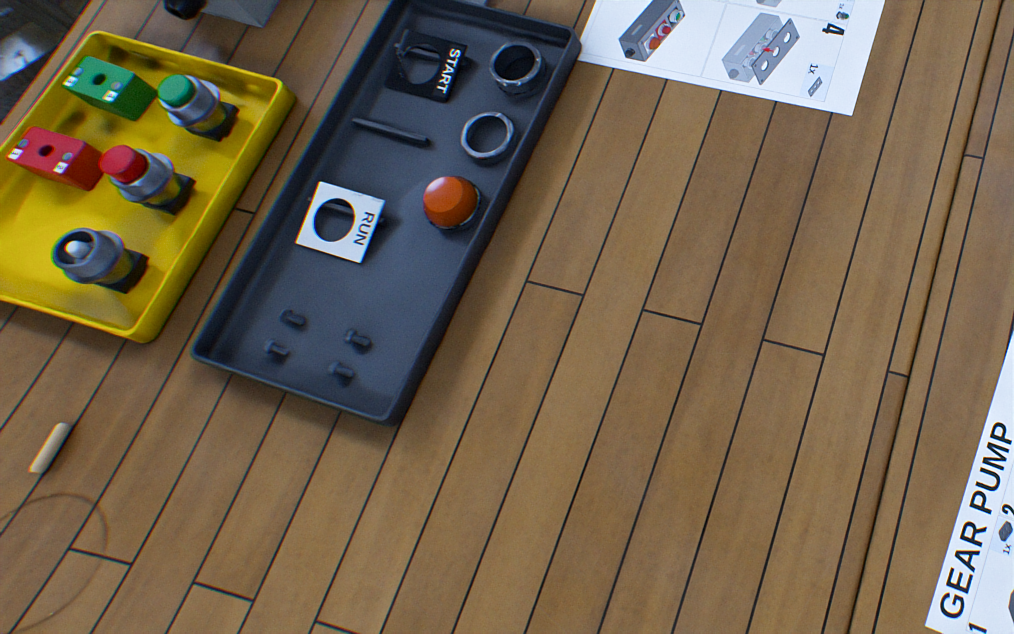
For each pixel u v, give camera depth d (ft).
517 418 2.090
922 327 2.108
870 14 2.427
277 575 1.999
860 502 1.970
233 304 2.214
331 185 2.291
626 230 2.245
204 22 2.567
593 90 2.400
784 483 1.995
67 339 2.239
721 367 2.100
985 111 2.298
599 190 2.290
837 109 2.328
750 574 1.932
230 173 2.298
